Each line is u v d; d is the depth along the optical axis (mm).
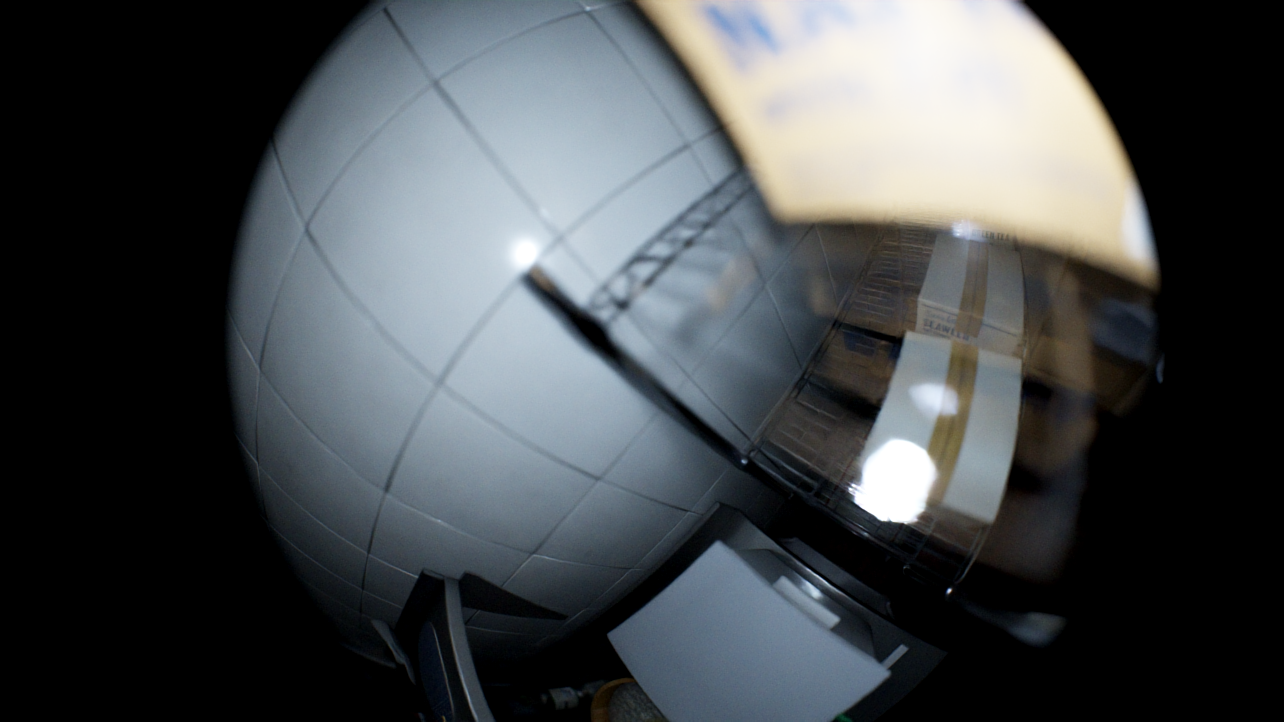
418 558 163
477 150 156
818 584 354
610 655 363
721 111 292
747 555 357
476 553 231
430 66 73
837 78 59
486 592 235
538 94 166
